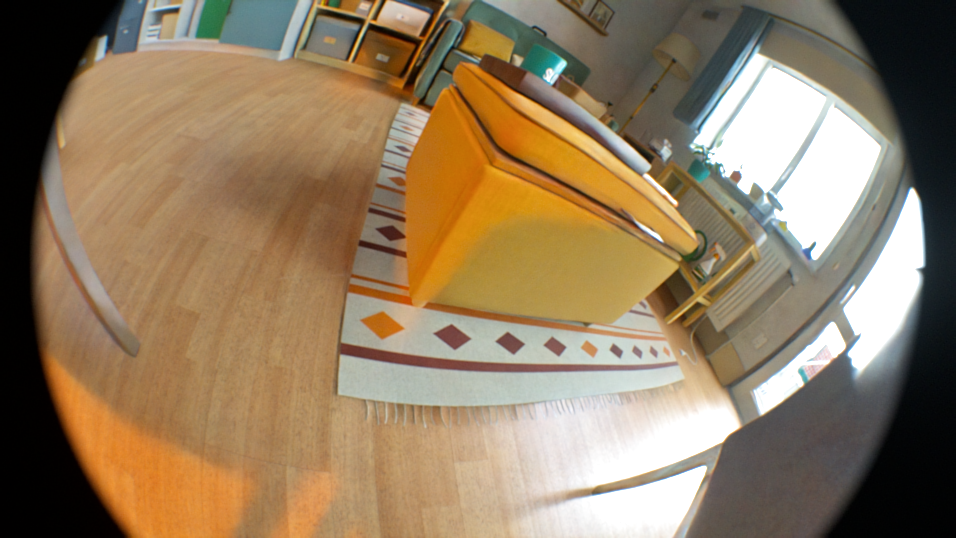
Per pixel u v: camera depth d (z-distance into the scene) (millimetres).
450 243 410
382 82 1697
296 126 802
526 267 486
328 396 361
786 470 87
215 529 117
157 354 216
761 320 1016
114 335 135
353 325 464
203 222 401
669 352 1006
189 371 244
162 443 145
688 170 1282
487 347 582
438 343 530
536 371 598
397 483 316
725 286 1145
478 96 409
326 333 430
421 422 407
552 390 580
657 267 592
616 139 454
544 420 518
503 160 340
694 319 1288
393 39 1506
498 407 495
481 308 555
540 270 500
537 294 557
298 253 502
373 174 824
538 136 307
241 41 994
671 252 581
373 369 428
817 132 712
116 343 159
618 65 2075
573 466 460
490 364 554
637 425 623
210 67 801
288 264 473
